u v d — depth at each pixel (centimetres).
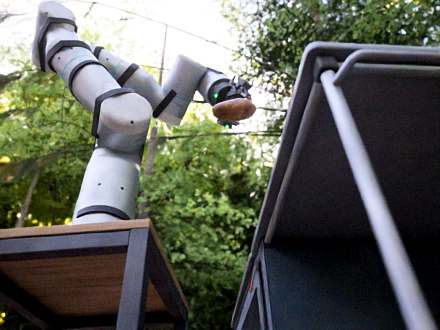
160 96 109.7
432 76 42.8
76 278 66.1
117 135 83.4
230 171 1418.9
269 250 72.0
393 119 50.6
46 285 68.1
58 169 1062.6
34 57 104.2
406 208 68.0
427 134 53.1
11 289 65.9
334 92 38.2
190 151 893.6
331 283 68.4
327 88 39.3
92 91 86.7
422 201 66.4
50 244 53.1
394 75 42.6
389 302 66.9
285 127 51.6
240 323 100.5
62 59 91.2
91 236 53.4
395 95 47.3
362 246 74.1
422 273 71.1
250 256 81.7
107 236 53.2
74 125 1035.6
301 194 63.5
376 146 54.7
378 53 36.0
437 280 70.4
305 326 63.0
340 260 71.7
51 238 53.8
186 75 107.5
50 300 73.7
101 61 105.4
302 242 73.7
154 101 109.4
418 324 23.0
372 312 65.4
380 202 28.9
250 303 83.8
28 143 967.5
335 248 73.3
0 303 966.7
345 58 42.9
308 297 66.5
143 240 52.1
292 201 65.1
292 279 68.4
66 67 90.5
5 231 55.2
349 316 64.6
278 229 72.4
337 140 53.4
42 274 64.4
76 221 71.7
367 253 73.1
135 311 45.5
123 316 45.3
